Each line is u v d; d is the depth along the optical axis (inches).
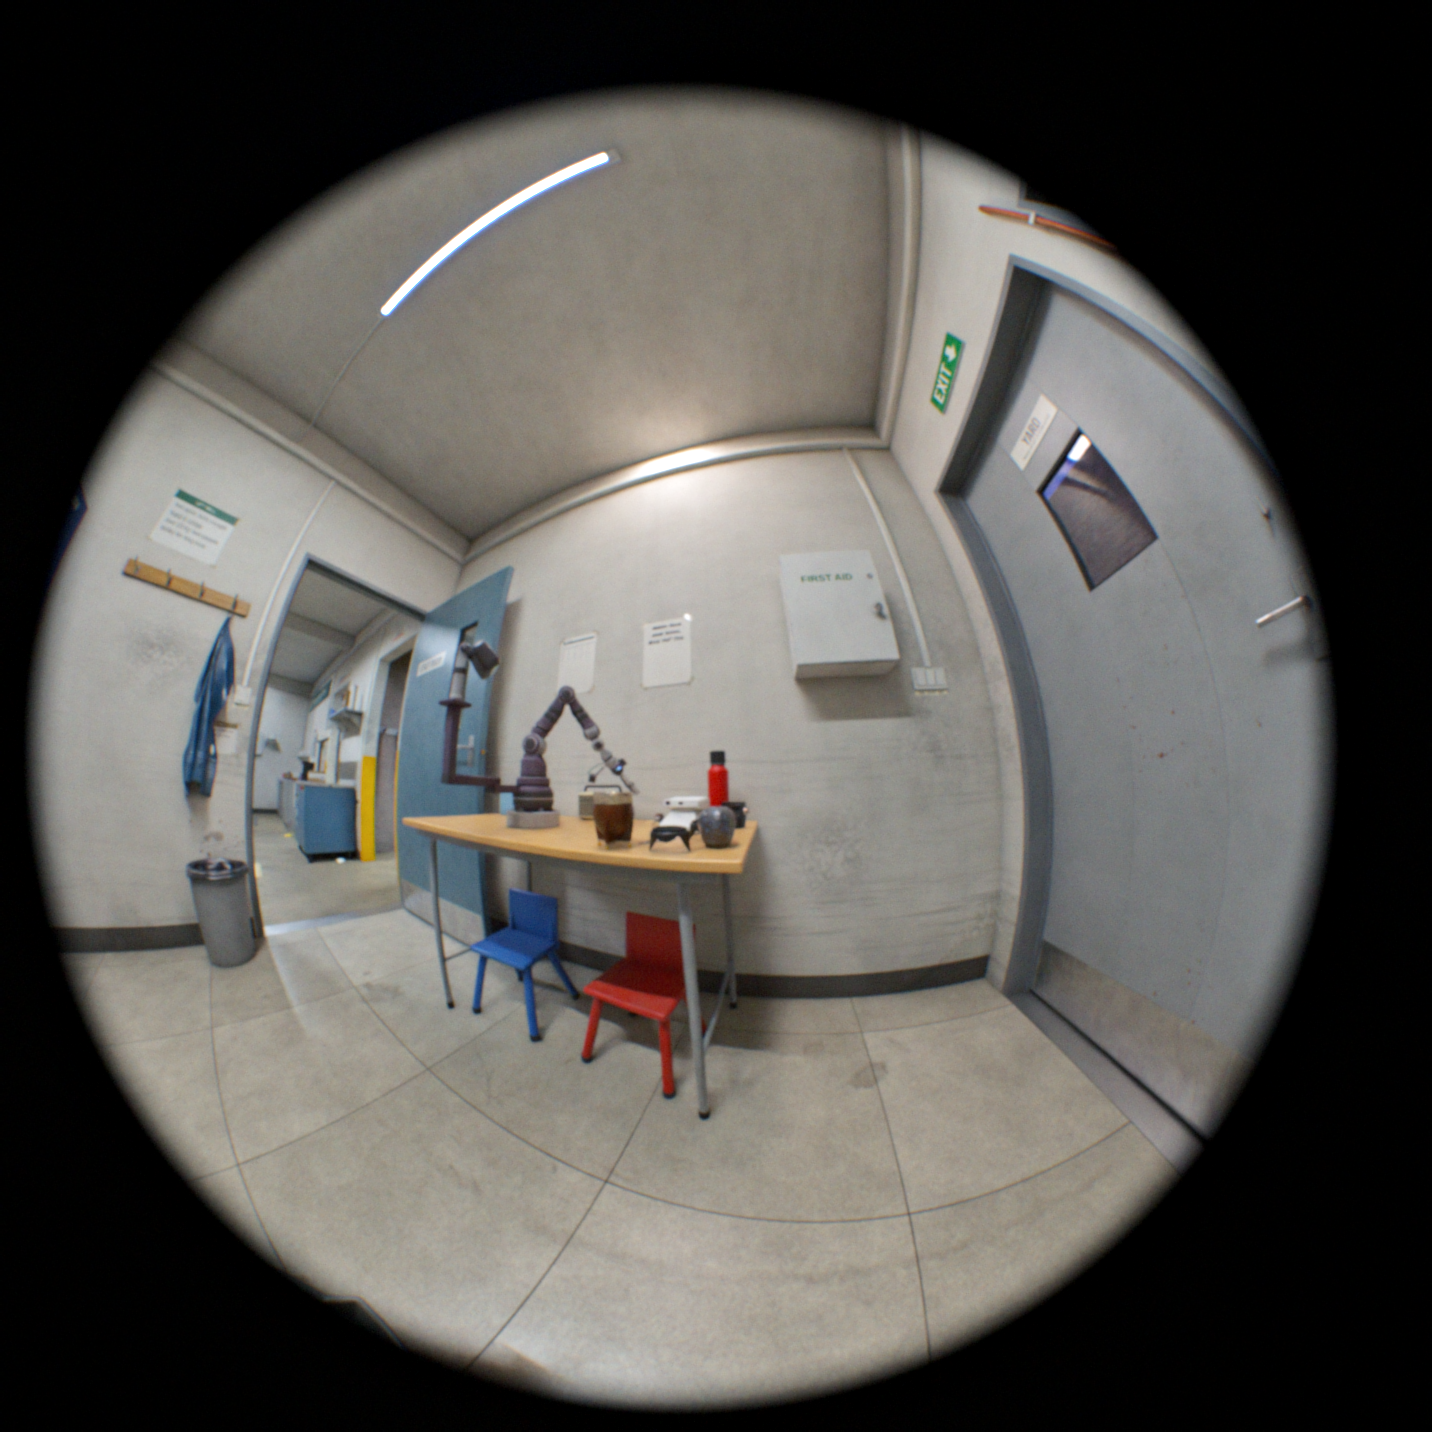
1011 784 28.20
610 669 51.19
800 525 44.35
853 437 42.96
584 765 50.27
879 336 20.75
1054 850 21.60
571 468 58.55
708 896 41.54
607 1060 24.60
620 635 51.58
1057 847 21.14
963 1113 9.32
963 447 22.08
